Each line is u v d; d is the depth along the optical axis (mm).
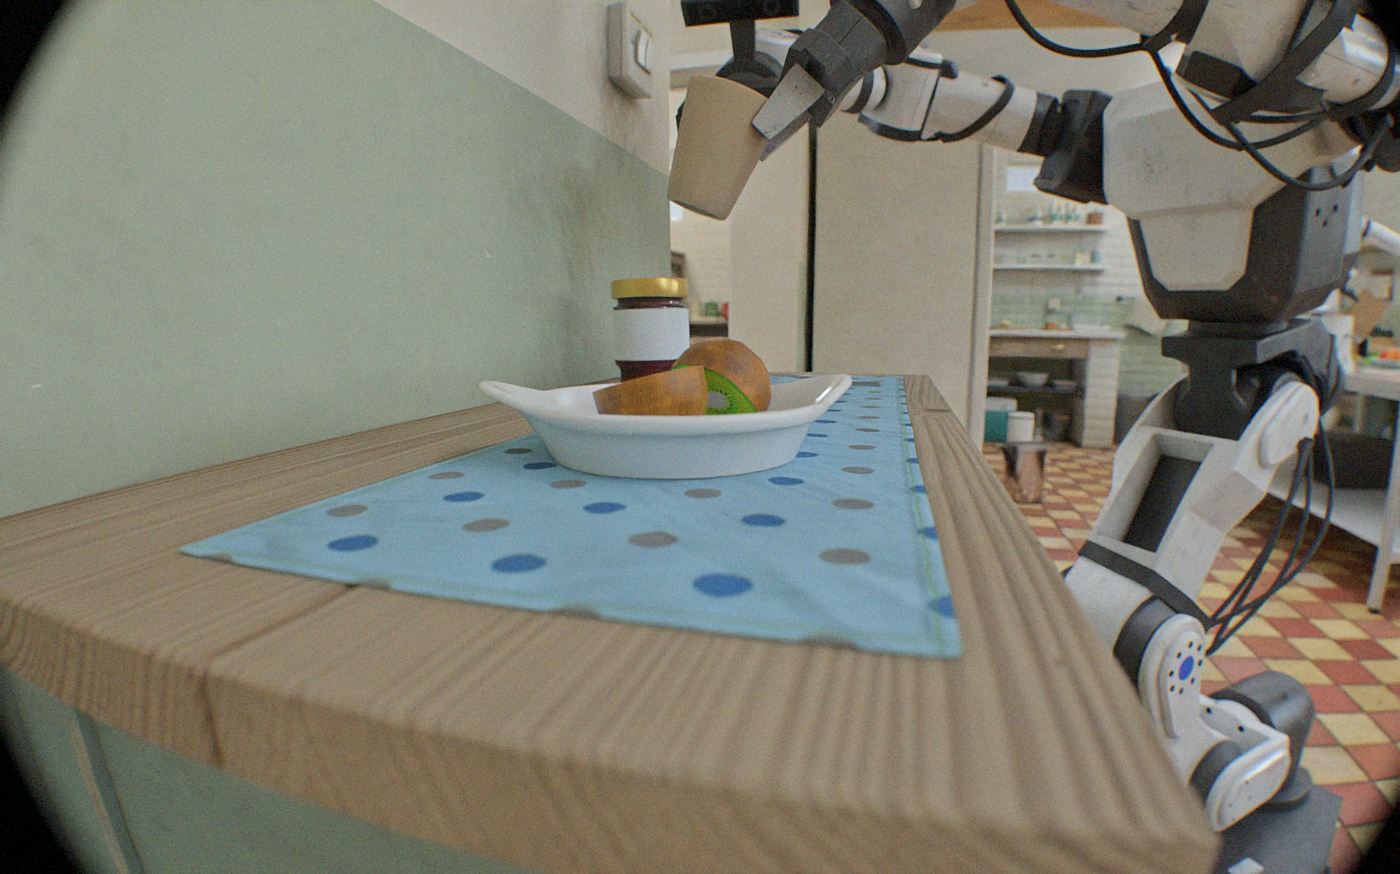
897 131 950
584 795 106
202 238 302
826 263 2523
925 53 887
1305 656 1739
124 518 221
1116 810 89
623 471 284
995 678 127
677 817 102
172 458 293
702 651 139
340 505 243
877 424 436
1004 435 5102
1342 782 1184
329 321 386
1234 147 546
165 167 279
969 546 204
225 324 318
